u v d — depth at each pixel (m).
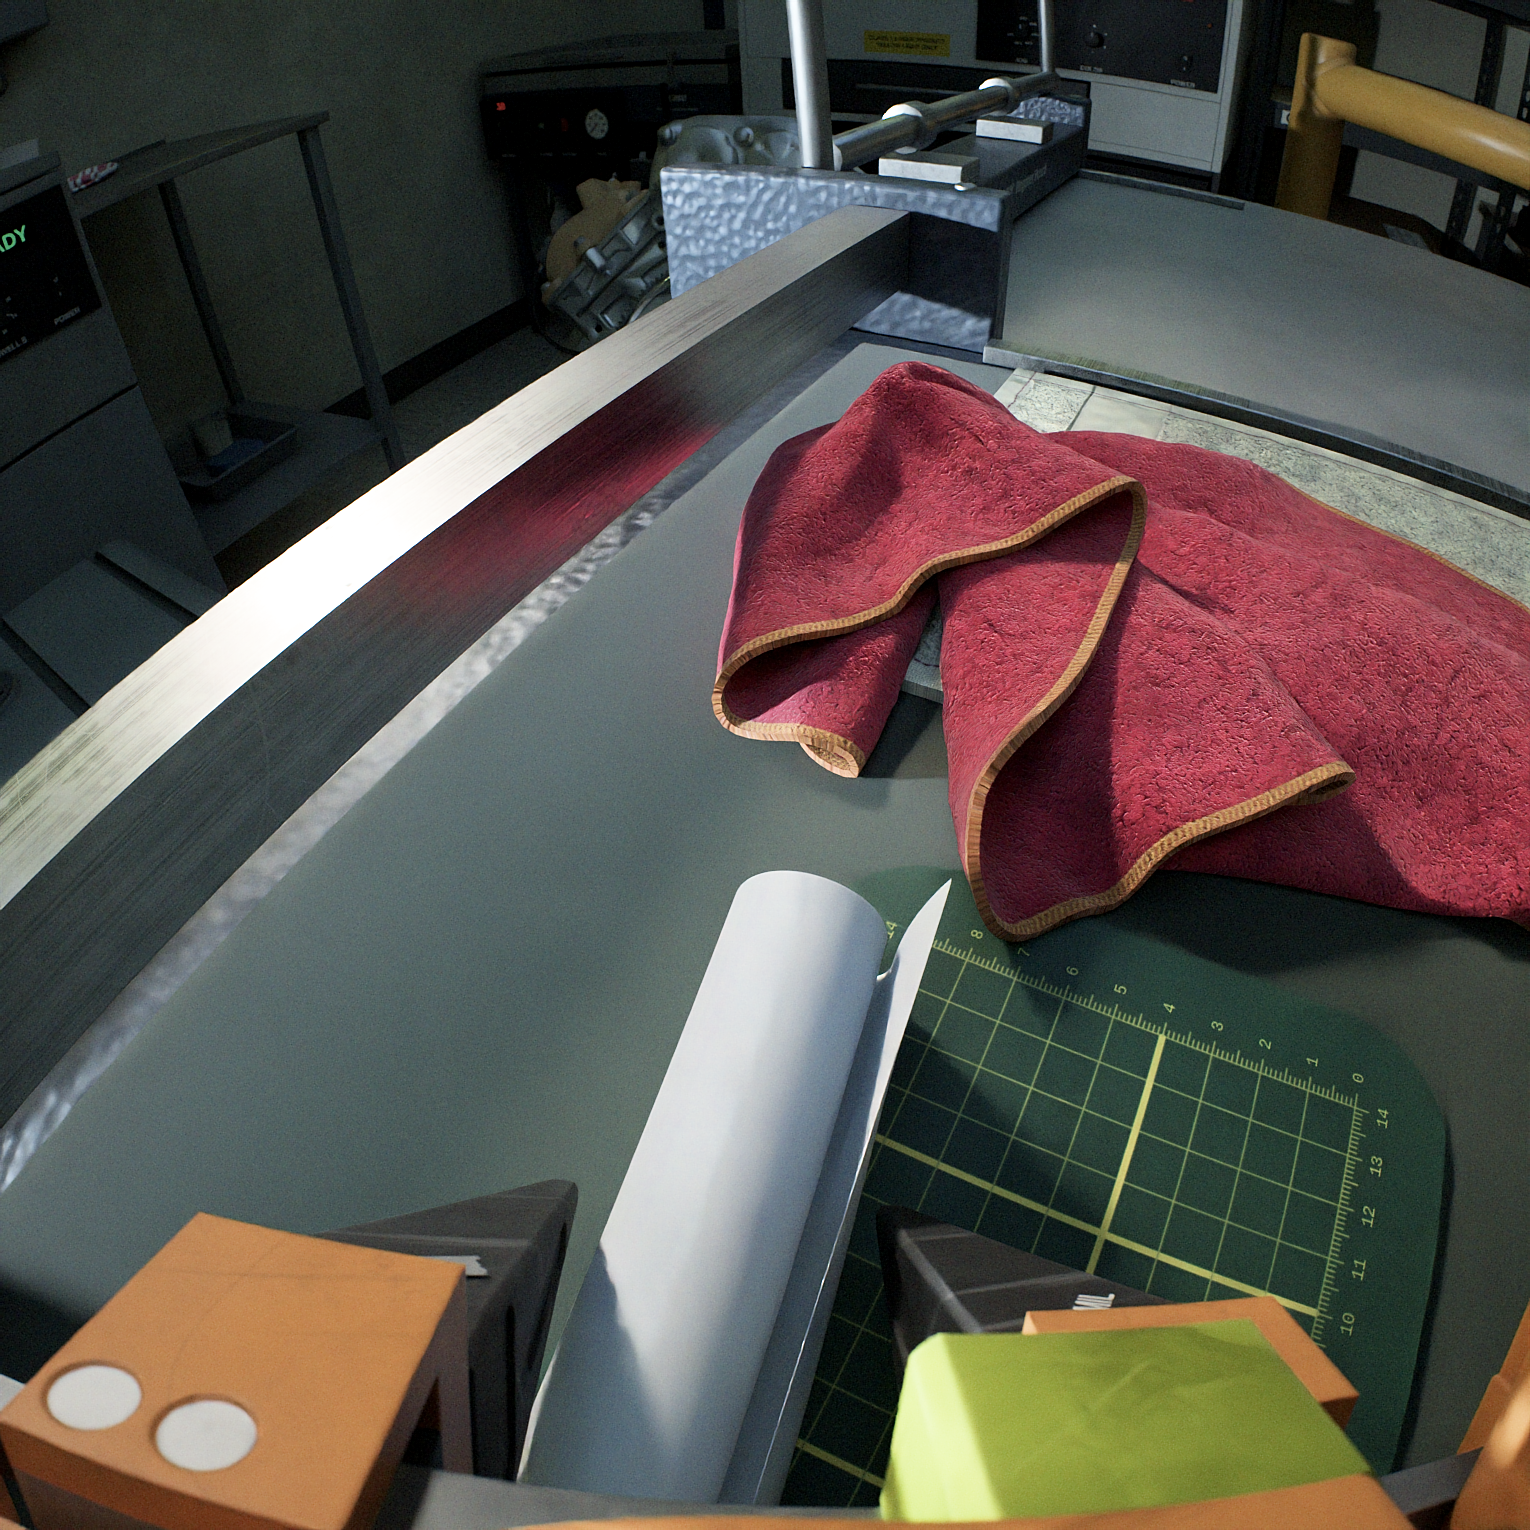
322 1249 0.061
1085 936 0.176
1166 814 0.177
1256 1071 0.154
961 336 0.384
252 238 1.978
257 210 1.954
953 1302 0.084
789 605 0.227
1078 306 0.512
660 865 0.197
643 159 1.660
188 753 0.150
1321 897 0.182
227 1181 0.149
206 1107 0.160
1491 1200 0.132
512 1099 0.161
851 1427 0.119
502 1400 0.079
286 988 0.179
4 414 1.041
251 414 1.823
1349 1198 0.135
